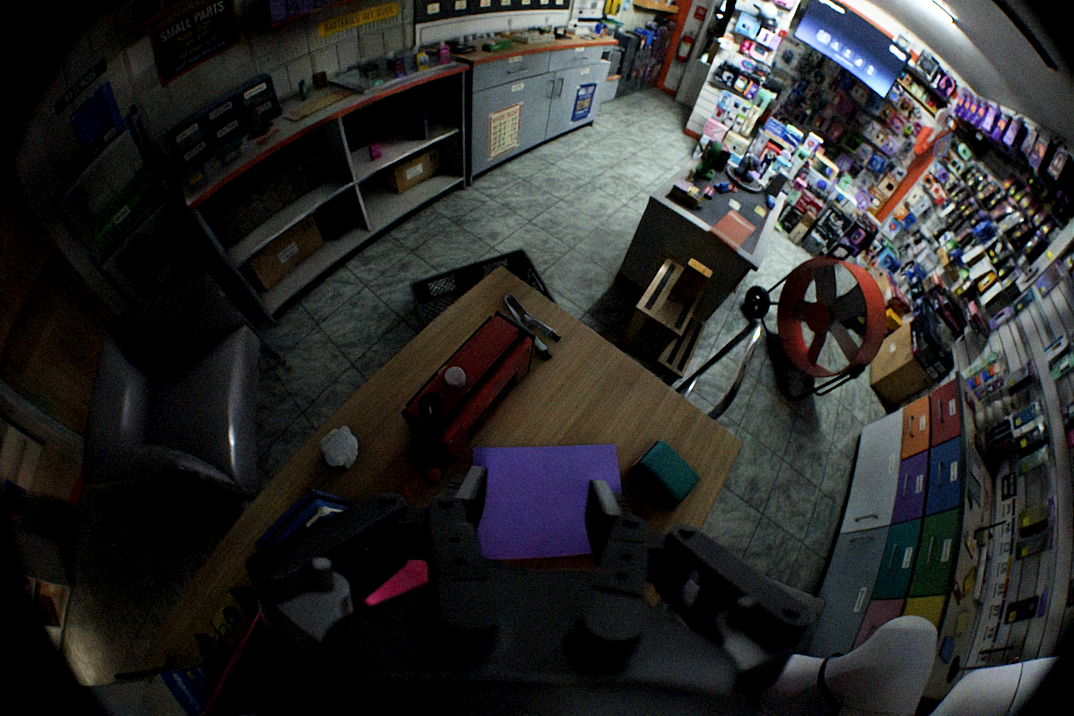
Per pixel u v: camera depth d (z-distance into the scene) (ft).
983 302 3.604
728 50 7.597
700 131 10.332
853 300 4.548
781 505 4.787
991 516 2.074
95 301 2.142
